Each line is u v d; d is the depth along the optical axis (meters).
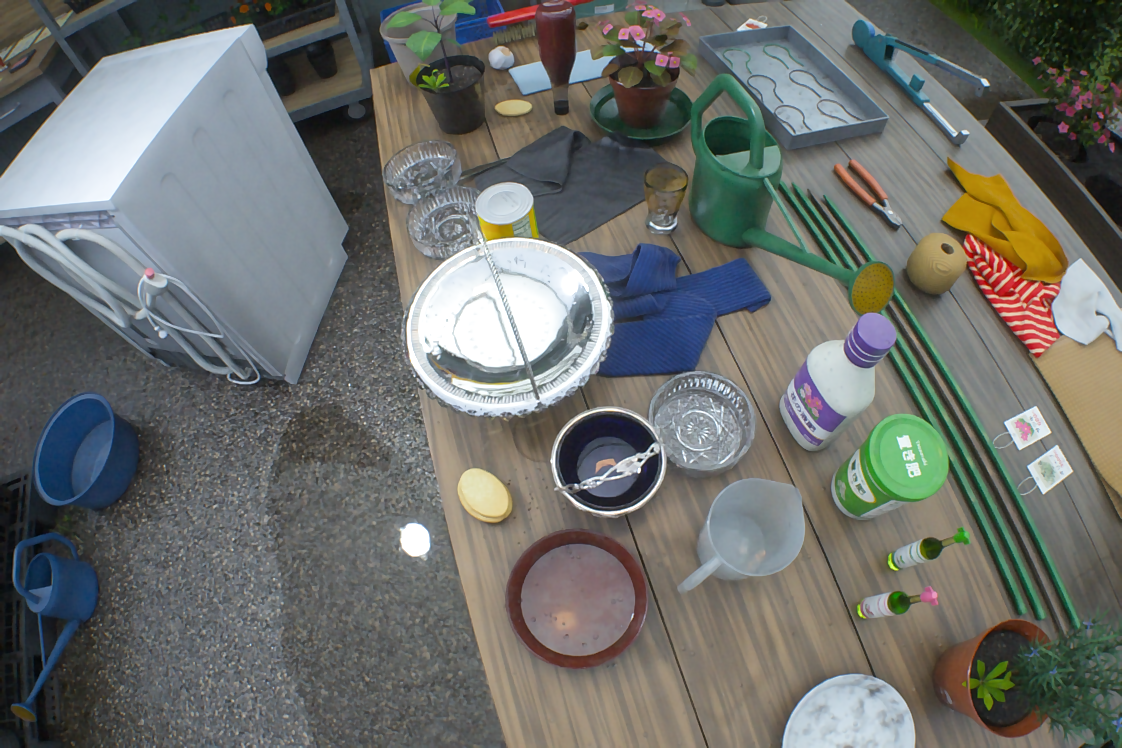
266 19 1.899
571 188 0.849
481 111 0.914
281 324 1.548
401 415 1.595
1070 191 1.580
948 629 0.532
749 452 0.647
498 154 0.901
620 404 0.683
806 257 0.625
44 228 0.967
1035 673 0.358
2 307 1.957
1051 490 0.610
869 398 0.524
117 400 1.674
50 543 1.422
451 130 0.922
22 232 0.963
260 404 1.635
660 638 0.558
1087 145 1.576
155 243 1.018
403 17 0.743
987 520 0.603
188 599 1.358
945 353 0.713
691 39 1.084
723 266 0.759
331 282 1.797
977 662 0.422
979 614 0.535
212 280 1.223
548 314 0.679
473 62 0.887
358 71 2.125
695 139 0.818
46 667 1.104
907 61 1.050
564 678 0.544
